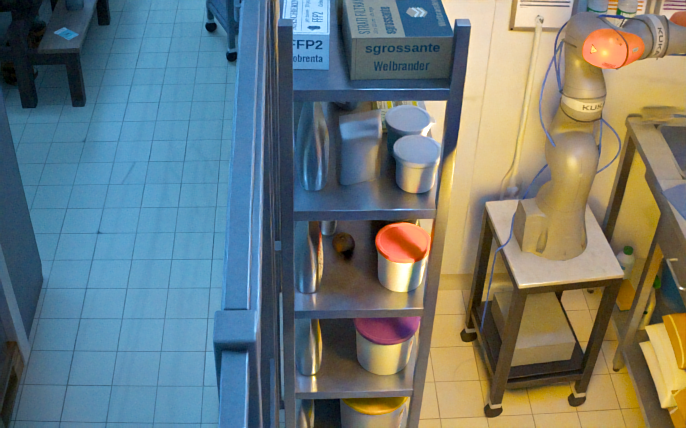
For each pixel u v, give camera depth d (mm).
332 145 2282
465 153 3581
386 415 2652
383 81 1915
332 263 2424
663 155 3237
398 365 2526
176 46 5564
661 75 3368
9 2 4687
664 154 3242
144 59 5448
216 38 5637
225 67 5375
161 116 4986
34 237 3882
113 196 4460
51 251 4153
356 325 2477
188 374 3611
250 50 1228
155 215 4353
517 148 3521
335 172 2199
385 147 2277
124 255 4138
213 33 5686
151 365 3644
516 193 3667
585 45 2624
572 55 2724
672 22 2704
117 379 3584
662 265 3848
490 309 3589
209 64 5401
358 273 2395
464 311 3883
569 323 3543
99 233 4251
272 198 2024
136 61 5431
